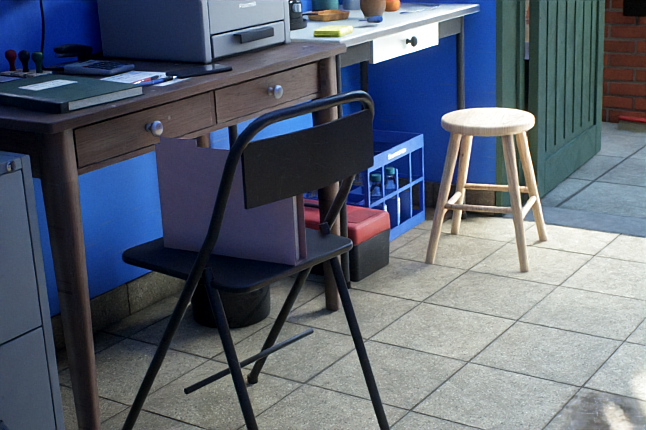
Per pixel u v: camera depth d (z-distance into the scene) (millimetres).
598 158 4585
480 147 3838
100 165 2234
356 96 2073
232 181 1927
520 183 3931
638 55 5064
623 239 3562
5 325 2075
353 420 2446
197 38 2648
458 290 3189
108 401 2596
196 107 2462
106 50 2833
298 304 3142
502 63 3700
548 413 2435
